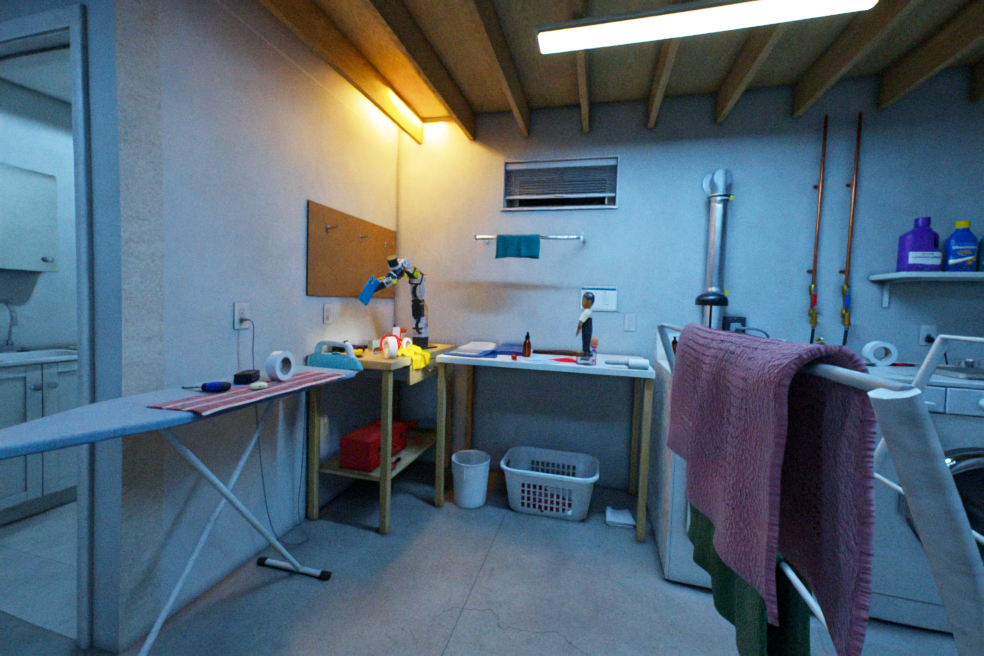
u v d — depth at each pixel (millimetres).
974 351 2094
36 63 1458
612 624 1470
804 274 2268
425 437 2633
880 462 588
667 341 657
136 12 1274
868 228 2187
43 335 2359
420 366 2177
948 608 138
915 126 2124
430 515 2171
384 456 1959
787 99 2262
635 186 2481
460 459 2430
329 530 1998
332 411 2277
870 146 2174
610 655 1341
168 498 1421
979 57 1990
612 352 2550
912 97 2124
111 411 1066
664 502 1794
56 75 2113
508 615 1494
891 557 1526
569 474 2644
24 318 2282
